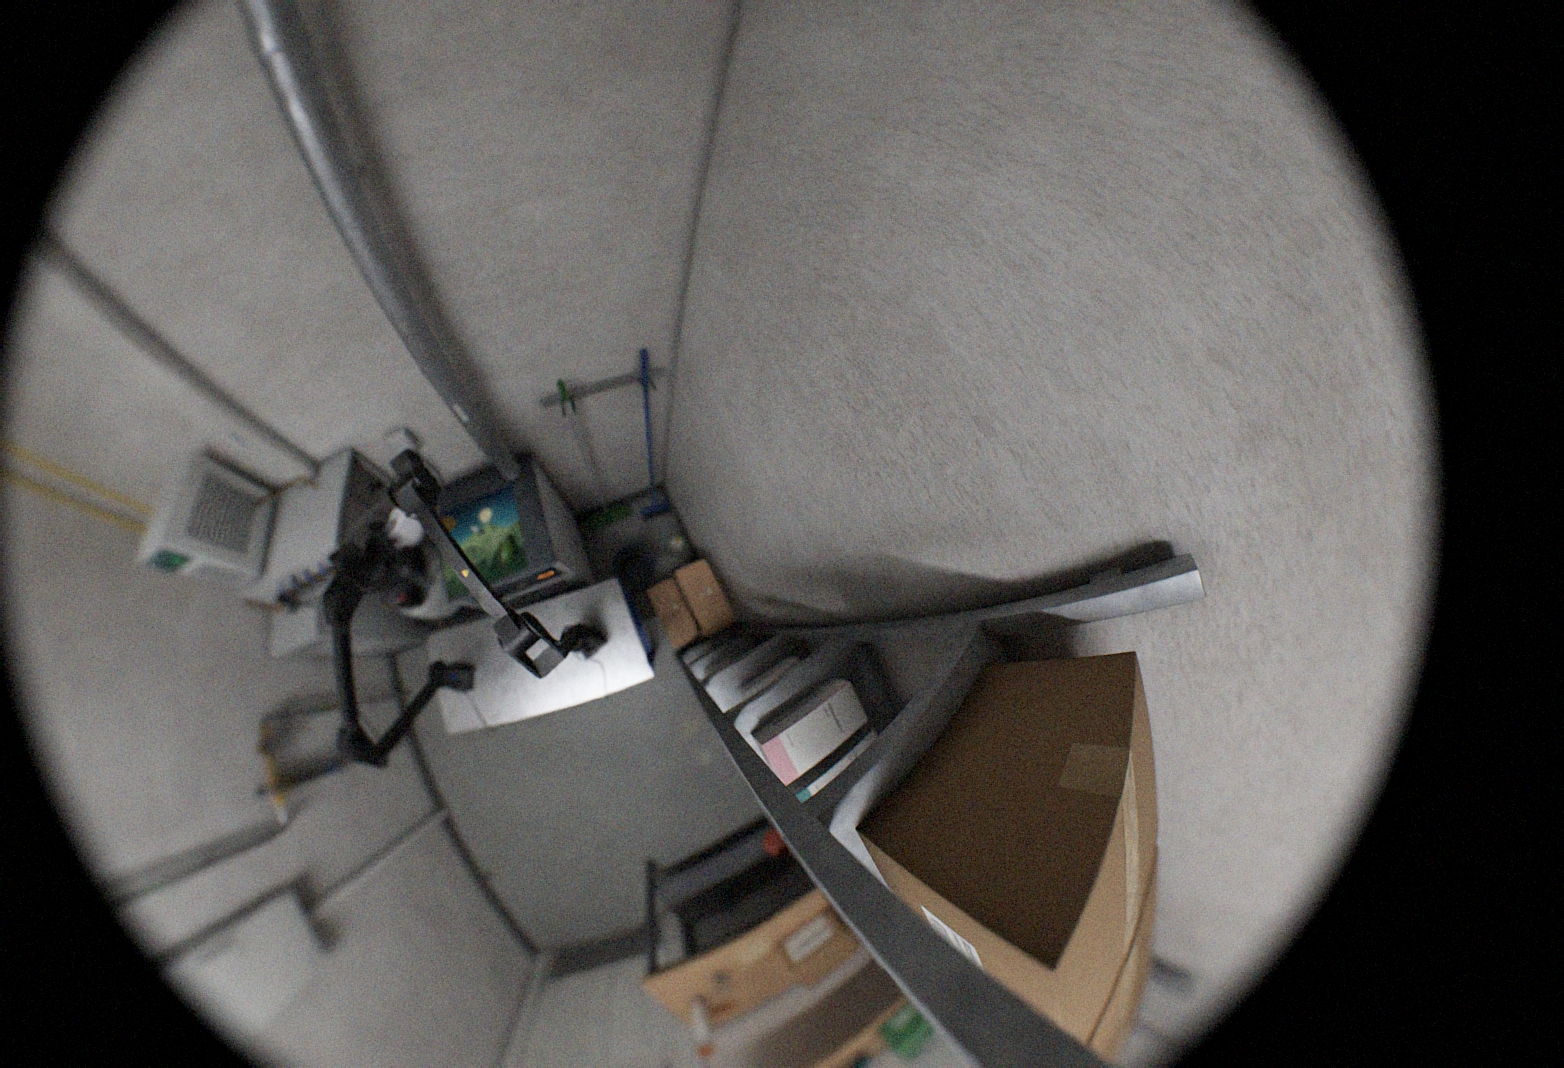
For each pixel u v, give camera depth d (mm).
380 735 687
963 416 291
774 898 719
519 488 1000
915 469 391
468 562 428
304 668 444
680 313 904
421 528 545
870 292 335
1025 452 226
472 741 1053
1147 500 99
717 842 1070
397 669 1072
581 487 1597
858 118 175
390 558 439
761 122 282
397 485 350
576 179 380
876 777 181
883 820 145
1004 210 129
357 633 672
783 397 626
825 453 572
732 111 303
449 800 793
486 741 1085
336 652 258
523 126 225
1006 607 262
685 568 1451
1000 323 200
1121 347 93
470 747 1029
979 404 264
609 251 590
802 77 172
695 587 1417
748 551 1126
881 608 548
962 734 185
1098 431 139
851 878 84
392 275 262
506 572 851
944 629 351
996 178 114
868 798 170
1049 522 212
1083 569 174
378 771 539
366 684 779
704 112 325
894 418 396
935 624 370
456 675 639
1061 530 199
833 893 78
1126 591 107
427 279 374
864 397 434
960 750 168
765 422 727
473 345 598
